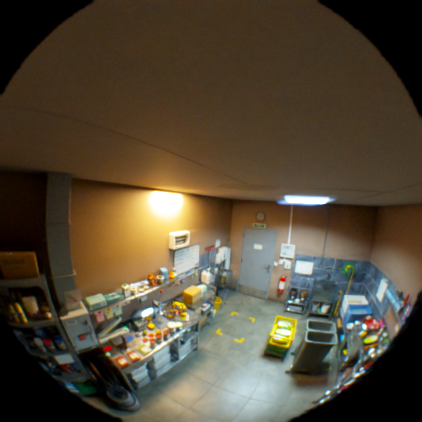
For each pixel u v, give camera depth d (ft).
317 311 9.007
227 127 1.168
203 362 6.068
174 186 6.063
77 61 0.384
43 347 1.552
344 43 0.213
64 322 2.684
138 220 6.623
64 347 2.294
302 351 4.578
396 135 0.551
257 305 11.864
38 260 3.126
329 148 1.231
